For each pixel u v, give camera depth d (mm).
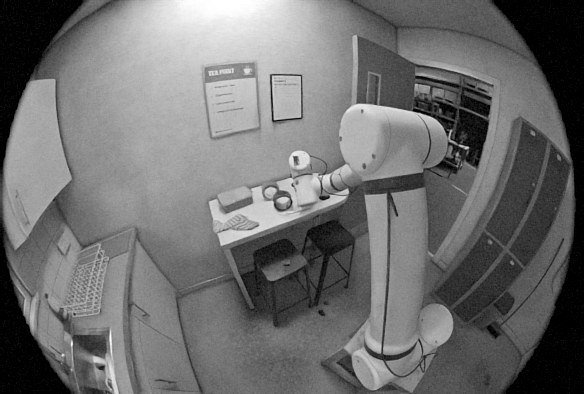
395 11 693
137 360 371
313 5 704
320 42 910
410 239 262
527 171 331
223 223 961
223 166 1097
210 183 1108
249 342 1135
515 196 464
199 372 850
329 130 1352
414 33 891
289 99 1062
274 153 1231
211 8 507
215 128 943
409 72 1137
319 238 1221
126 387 179
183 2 397
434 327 326
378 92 1124
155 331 681
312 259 1603
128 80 525
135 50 445
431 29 702
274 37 782
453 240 1350
